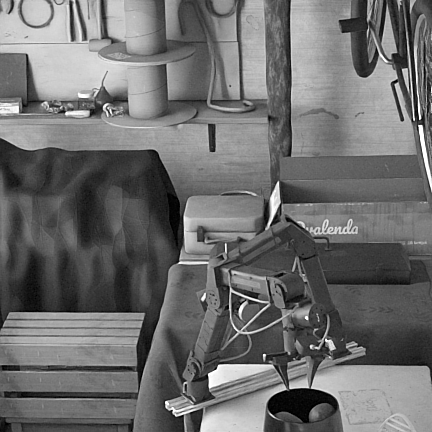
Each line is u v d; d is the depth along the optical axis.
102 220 4.490
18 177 4.563
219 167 5.193
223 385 3.563
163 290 4.474
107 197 4.513
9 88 5.051
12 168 4.593
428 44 4.151
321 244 4.205
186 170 5.207
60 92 5.099
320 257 4.116
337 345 3.681
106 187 4.522
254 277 3.137
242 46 5.000
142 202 4.489
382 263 4.098
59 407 4.299
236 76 5.027
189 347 3.888
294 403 3.174
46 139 5.197
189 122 4.857
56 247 4.451
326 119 5.088
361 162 4.466
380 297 4.020
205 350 3.374
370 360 3.861
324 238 4.151
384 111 5.060
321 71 5.017
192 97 5.071
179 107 4.970
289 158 4.467
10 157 4.648
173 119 4.821
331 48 4.980
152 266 4.448
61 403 4.293
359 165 4.469
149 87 4.794
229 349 3.874
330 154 5.141
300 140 5.128
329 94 5.049
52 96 5.107
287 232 3.530
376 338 3.835
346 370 3.663
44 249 4.459
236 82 5.036
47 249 4.457
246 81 5.052
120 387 4.255
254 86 5.057
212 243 4.323
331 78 5.025
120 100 5.095
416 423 3.380
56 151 4.657
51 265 4.473
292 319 3.062
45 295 4.535
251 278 3.151
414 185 4.485
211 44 4.953
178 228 5.304
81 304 4.531
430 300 3.983
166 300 4.037
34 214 4.459
